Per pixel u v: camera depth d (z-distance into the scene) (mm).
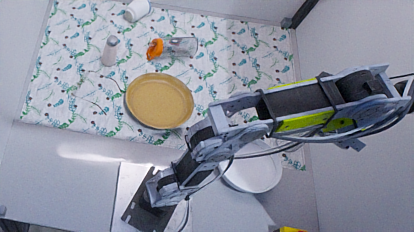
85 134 1091
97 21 1294
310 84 553
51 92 1153
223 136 565
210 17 1320
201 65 1220
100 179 1028
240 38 1279
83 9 1318
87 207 991
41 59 1210
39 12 1198
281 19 1308
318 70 1120
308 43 1204
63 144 1074
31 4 1065
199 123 628
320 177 1018
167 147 1080
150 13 1319
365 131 547
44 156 1055
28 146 1067
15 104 1093
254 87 1186
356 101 526
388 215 772
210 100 1158
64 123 1104
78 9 1317
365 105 522
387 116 548
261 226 982
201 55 1239
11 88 1009
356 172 886
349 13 1022
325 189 988
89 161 1052
